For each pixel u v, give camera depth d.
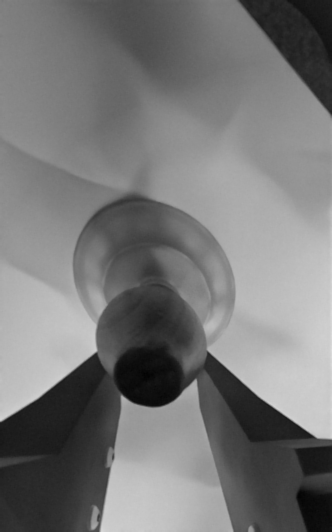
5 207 0.158
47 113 0.150
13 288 0.172
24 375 0.191
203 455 0.253
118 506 0.248
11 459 0.055
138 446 0.232
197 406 0.234
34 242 0.167
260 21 0.699
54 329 0.186
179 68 0.157
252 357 0.231
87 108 0.153
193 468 0.255
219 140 0.174
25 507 0.052
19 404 0.197
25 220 0.163
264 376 0.241
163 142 0.167
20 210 0.160
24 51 0.140
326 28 0.162
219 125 0.171
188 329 0.077
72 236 0.171
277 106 0.175
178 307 0.080
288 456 0.060
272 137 0.180
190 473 0.256
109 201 0.170
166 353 0.064
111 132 0.159
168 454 0.243
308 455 0.058
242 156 0.180
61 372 0.197
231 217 0.191
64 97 0.149
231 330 0.219
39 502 0.056
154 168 0.170
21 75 0.142
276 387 0.248
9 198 0.157
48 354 0.190
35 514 0.055
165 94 0.159
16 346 0.184
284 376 0.246
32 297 0.177
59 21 0.139
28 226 0.164
